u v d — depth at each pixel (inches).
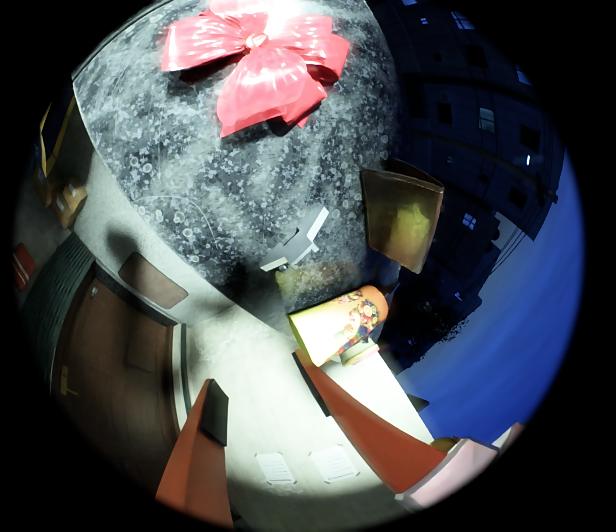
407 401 21.22
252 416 29.04
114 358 20.78
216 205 4.02
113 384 14.54
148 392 24.49
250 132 3.23
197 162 3.16
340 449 17.85
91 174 14.51
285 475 13.67
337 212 5.68
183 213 3.73
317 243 6.21
